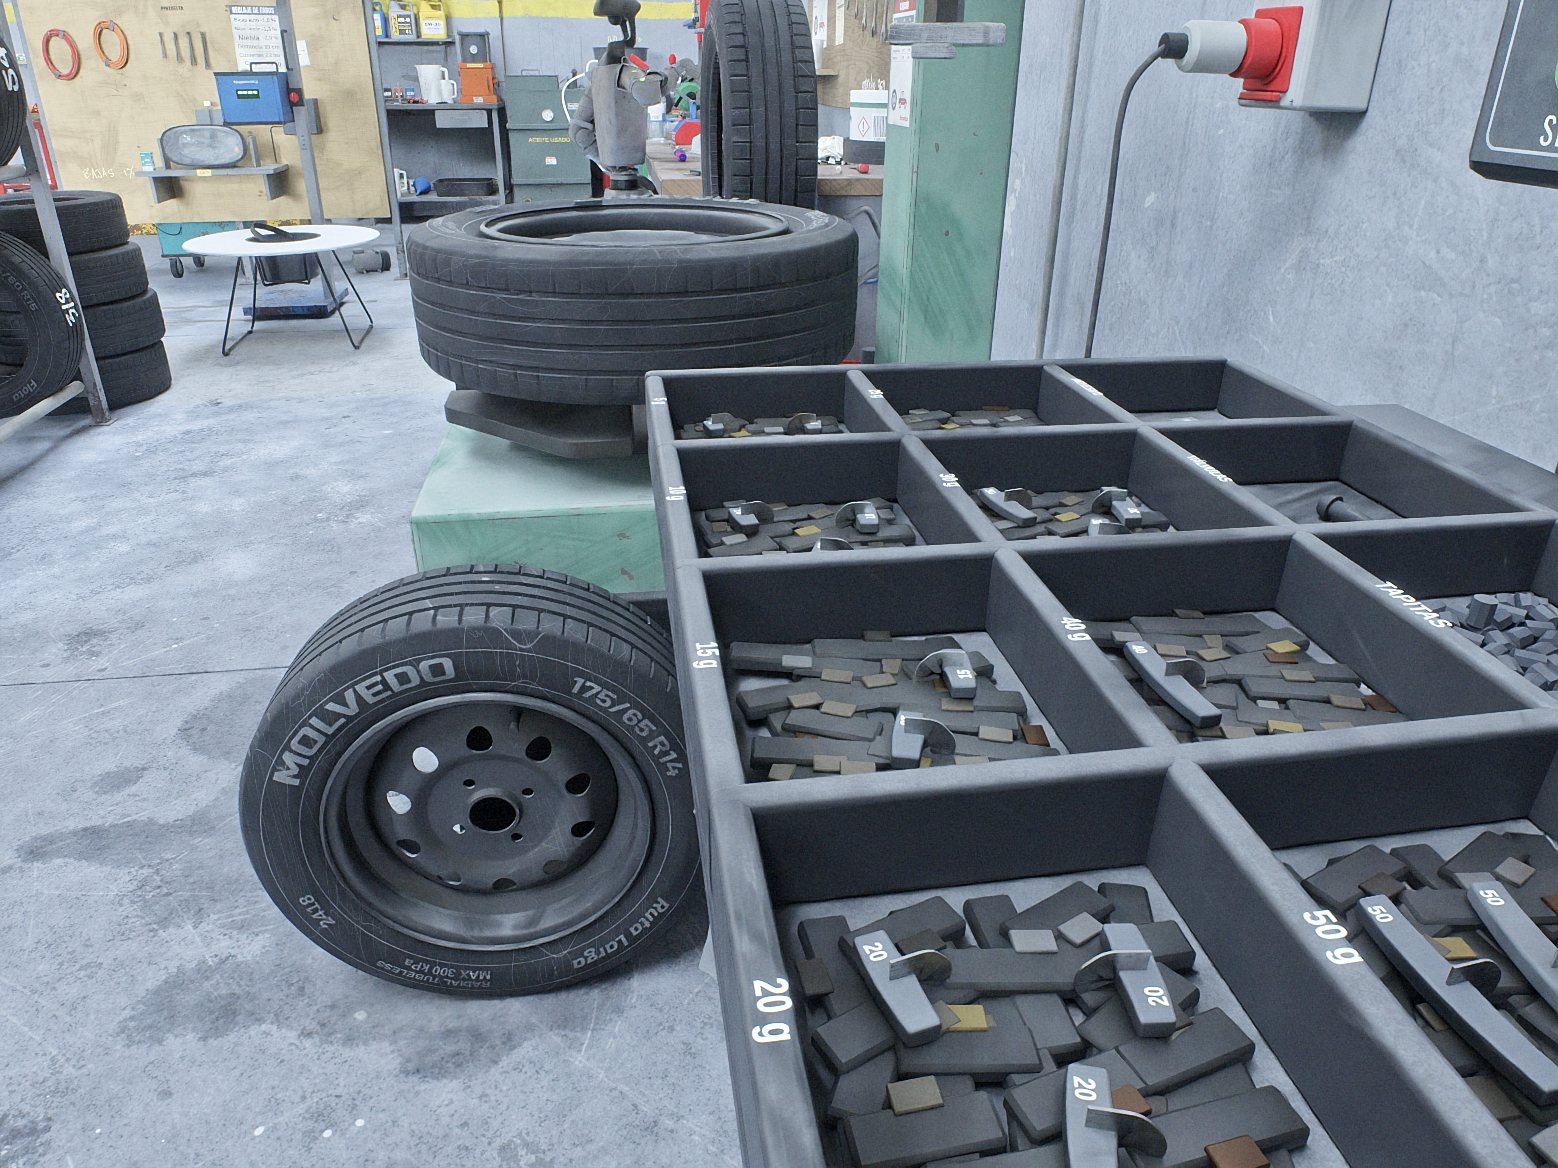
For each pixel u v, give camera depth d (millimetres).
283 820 1157
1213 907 277
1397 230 1054
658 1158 1148
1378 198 1077
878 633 425
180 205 5553
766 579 420
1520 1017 255
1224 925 272
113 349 3584
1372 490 590
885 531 521
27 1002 1319
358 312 5112
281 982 1362
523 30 8028
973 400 715
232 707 1951
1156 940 276
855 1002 261
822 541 482
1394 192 1054
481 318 1185
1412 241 1035
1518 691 337
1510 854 308
